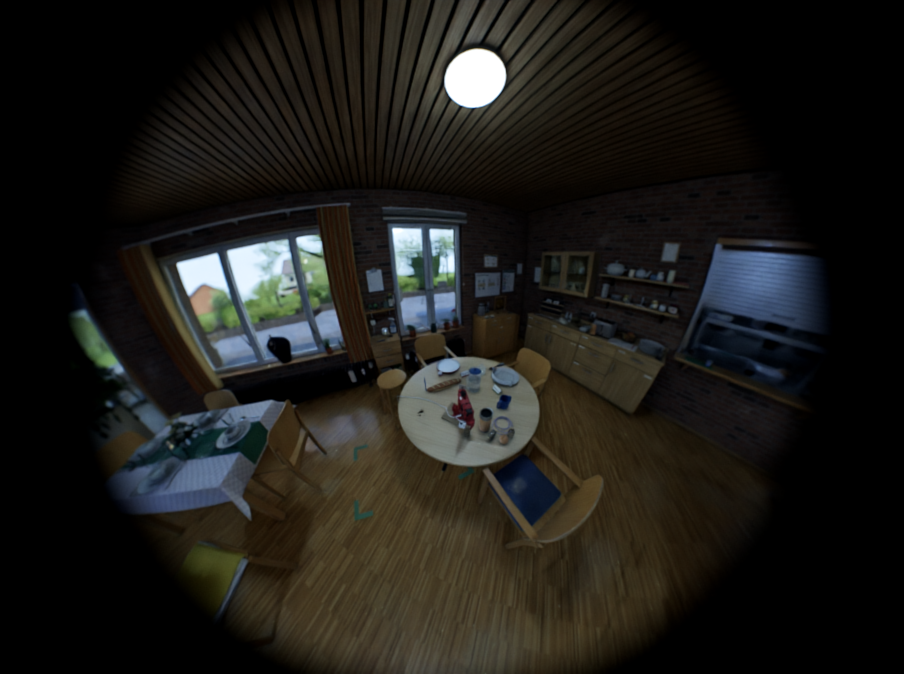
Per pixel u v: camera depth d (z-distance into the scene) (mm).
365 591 438
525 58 344
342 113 591
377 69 386
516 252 2981
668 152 586
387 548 680
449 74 438
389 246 2029
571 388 2116
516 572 539
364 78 417
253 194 1034
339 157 990
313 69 304
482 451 835
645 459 963
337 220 1476
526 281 3282
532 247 2925
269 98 343
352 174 1288
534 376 1611
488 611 376
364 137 861
